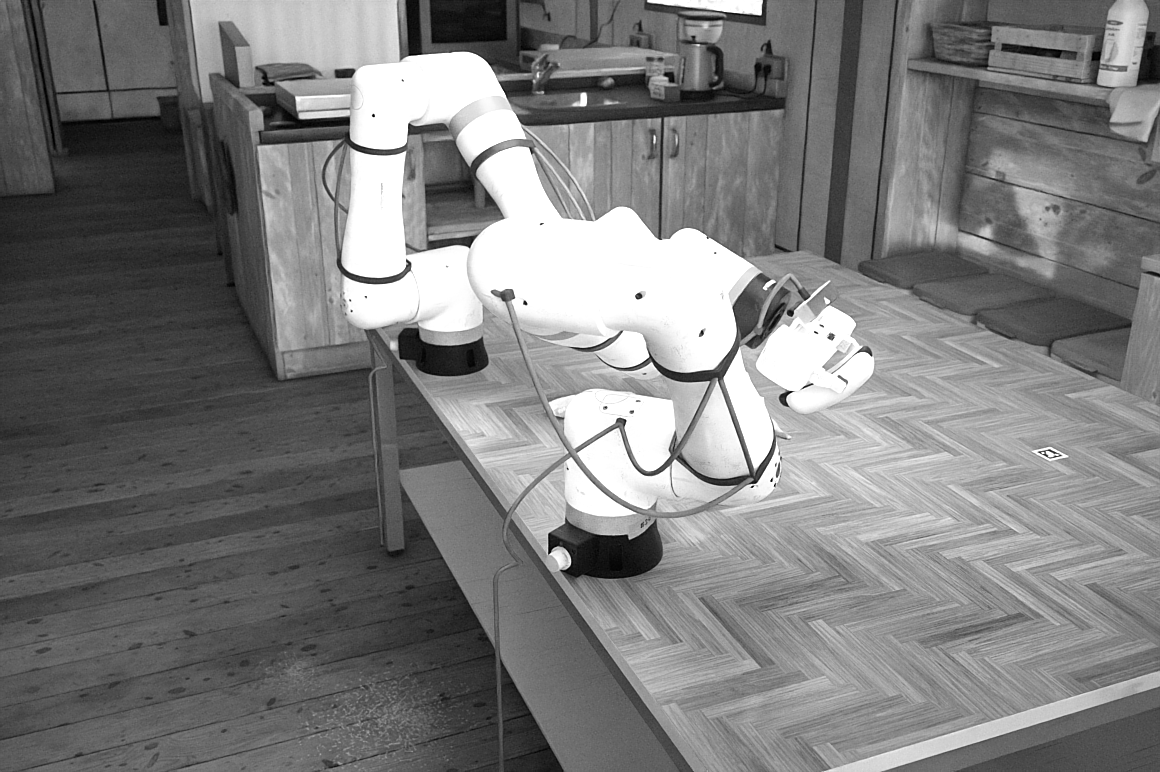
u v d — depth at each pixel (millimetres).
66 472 3561
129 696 2517
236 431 3849
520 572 2557
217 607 2848
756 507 1828
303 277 4148
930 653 1459
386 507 3017
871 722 1332
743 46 5003
